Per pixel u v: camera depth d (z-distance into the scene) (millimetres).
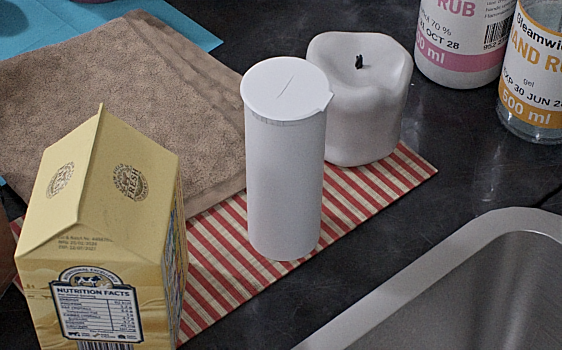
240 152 752
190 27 859
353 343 662
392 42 739
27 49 840
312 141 624
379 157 755
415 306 693
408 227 727
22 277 588
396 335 698
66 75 795
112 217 564
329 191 744
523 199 744
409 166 760
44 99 779
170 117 767
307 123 610
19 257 574
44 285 593
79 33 853
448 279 703
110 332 625
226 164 745
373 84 715
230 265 701
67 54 804
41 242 563
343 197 740
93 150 572
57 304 606
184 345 664
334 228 722
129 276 581
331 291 691
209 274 696
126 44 821
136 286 588
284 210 663
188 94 784
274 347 663
